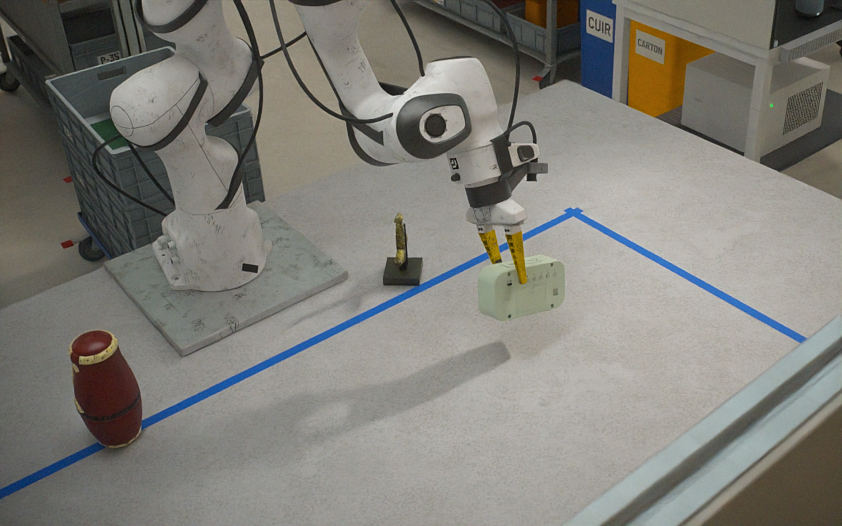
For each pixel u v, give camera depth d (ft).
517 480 4.102
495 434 4.336
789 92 10.307
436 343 4.882
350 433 4.359
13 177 11.982
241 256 5.208
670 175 6.245
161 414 4.480
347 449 4.276
